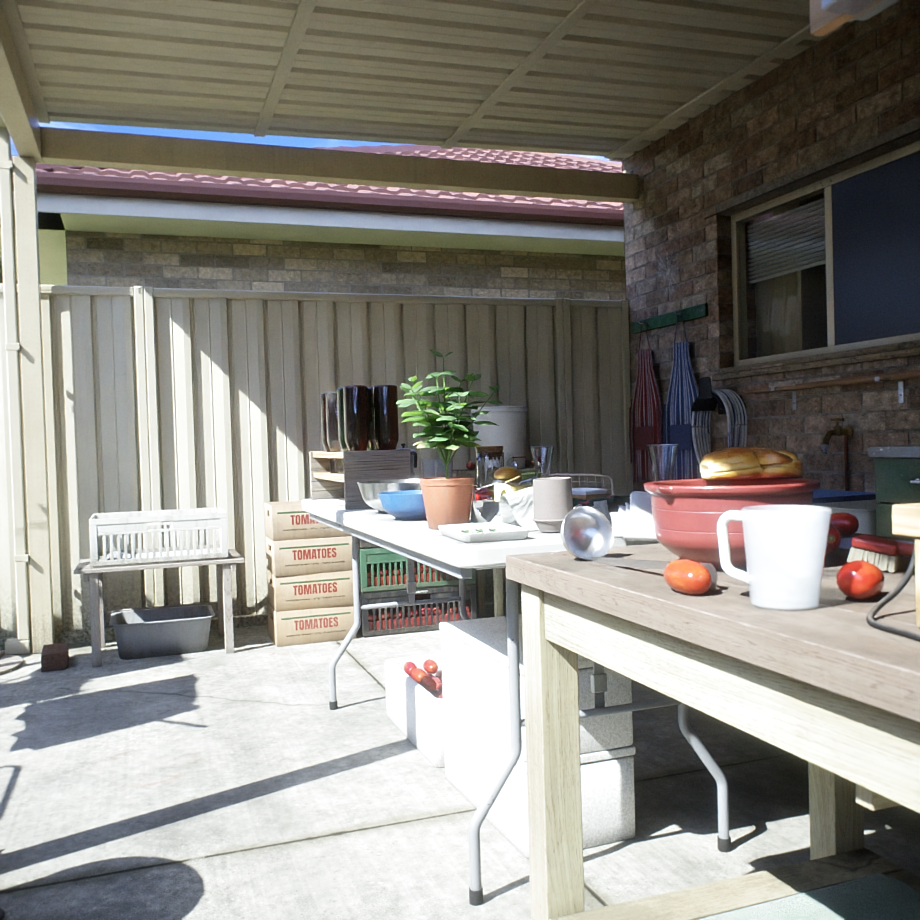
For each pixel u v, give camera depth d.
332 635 4.379
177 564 4.101
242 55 3.782
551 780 1.470
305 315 4.902
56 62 3.758
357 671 3.785
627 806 2.120
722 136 4.595
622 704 1.967
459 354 5.179
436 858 2.060
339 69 3.971
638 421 5.354
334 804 2.388
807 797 2.340
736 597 1.071
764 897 1.516
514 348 5.300
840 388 3.885
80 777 2.643
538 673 1.468
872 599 1.033
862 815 1.685
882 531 2.917
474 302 5.193
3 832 2.273
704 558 1.268
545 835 1.468
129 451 4.590
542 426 5.372
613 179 5.309
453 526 1.916
